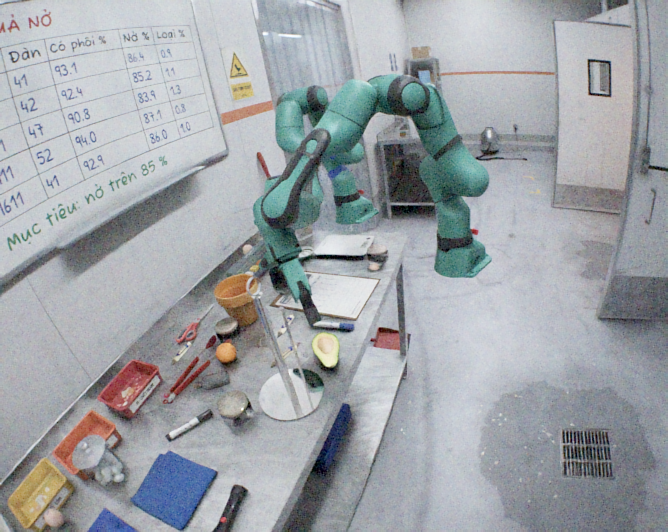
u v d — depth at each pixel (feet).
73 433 2.384
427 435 5.114
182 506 1.889
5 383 2.200
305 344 3.198
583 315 6.433
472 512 3.826
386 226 12.102
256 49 5.203
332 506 3.812
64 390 2.778
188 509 1.868
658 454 3.350
